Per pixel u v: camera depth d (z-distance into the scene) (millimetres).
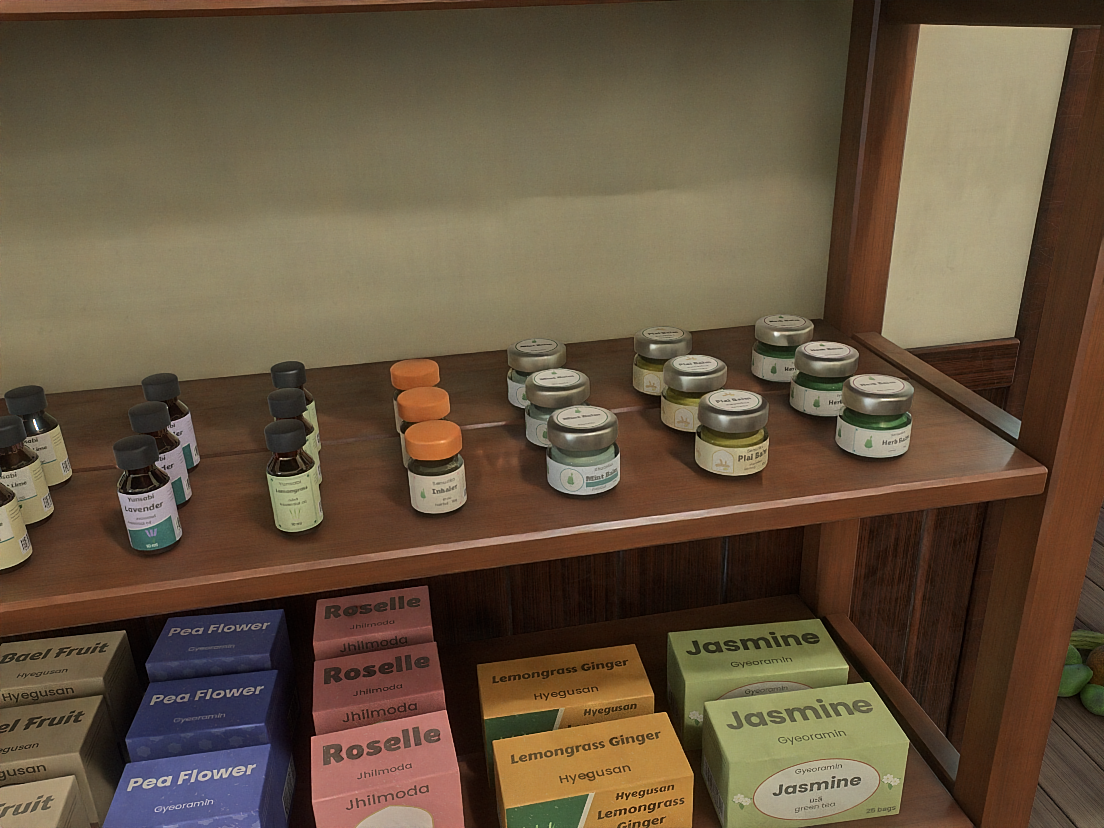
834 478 573
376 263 784
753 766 673
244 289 772
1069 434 566
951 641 1081
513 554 527
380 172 756
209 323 777
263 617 783
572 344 811
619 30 748
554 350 667
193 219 743
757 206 830
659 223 818
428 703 694
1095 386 556
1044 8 556
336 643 754
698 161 803
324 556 511
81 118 700
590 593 956
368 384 741
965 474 573
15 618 484
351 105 732
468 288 808
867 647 899
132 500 500
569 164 782
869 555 1008
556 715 729
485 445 632
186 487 562
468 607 934
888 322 903
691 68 771
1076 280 542
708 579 978
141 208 732
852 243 792
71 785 624
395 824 626
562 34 741
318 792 608
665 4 747
